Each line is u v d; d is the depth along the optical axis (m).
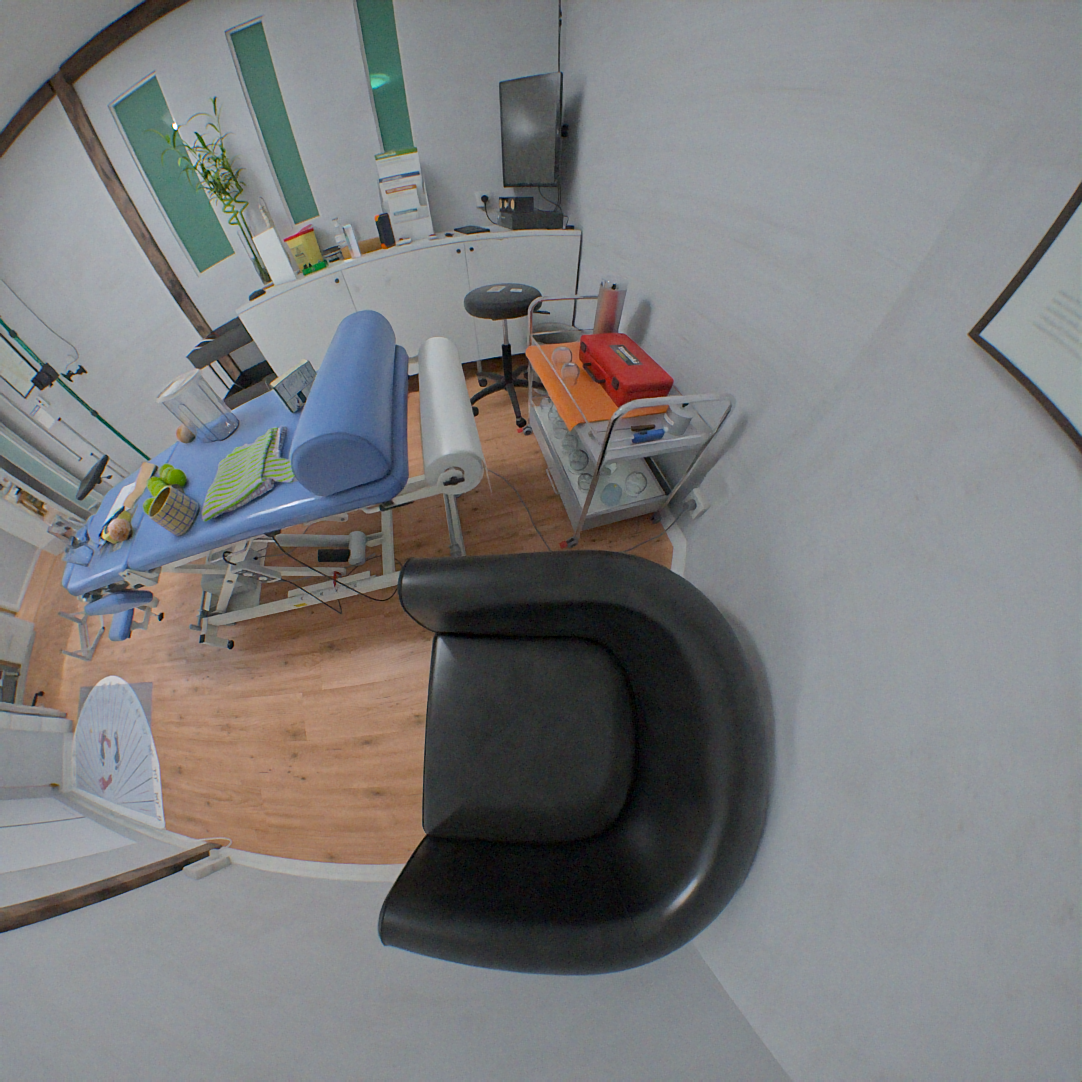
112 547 0.379
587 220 0.945
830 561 0.358
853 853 0.113
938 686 0.122
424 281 1.073
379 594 1.057
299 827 0.602
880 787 0.134
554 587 0.442
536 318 1.406
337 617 1.008
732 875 0.200
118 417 0.944
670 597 0.413
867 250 0.198
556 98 0.484
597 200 0.814
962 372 0.118
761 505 0.621
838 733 0.230
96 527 0.418
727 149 0.292
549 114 0.555
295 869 0.488
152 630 0.894
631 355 0.809
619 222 0.778
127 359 0.751
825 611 0.341
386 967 0.203
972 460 0.121
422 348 0.680
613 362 0.783
